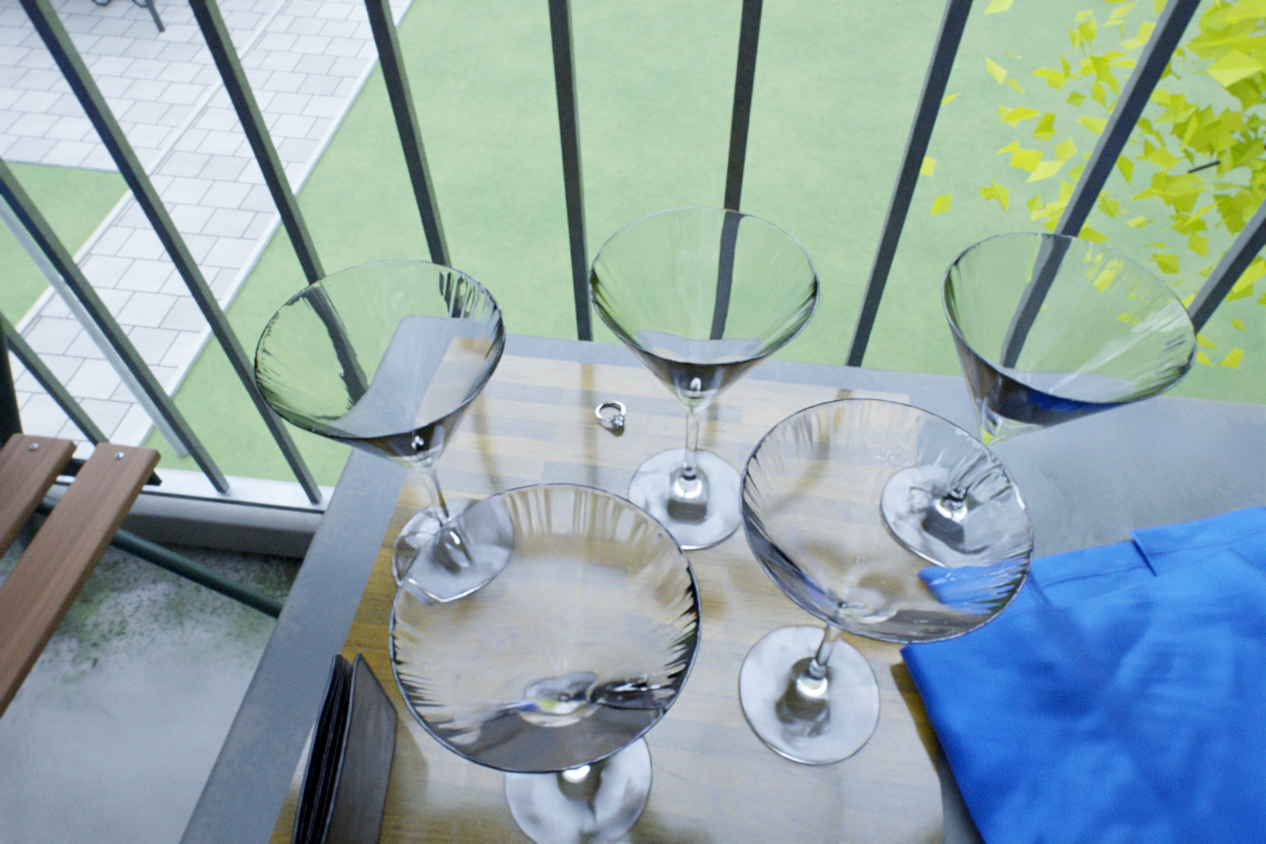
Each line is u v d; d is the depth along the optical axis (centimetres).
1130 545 53.6
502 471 57.5
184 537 109.7
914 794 44.9
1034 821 42.7
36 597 57.7
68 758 95.5
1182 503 56.0
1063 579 51.7
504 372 63.0
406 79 57.3
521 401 61.3
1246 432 59.5
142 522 107.9
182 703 99.0
